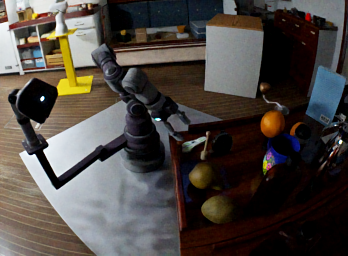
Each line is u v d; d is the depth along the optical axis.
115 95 2.507
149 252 0.386
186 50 2.992
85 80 2.950
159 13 3.412
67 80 3.013
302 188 0.343
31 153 0.410
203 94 2.291
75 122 2.066
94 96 2.533
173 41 3.010
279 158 0.379
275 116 0.441
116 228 0.477
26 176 1.365
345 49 1.434
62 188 0.634
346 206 0.199
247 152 0.553
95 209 0.549
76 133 0.940
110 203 0.572
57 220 1.004
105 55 0.524
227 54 2.055
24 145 0.434
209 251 0.285
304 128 0.440
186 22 3.421
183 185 0.496
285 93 1.982
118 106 1.130
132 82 0.404
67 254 0.760
